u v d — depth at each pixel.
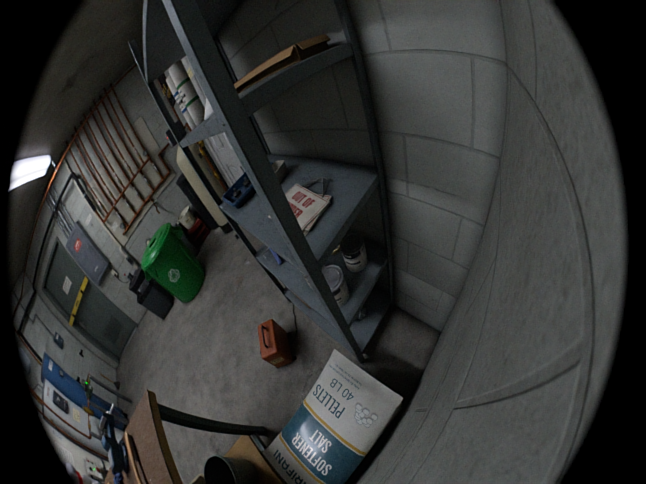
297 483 0.553
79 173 1.092
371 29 0.328
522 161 0.132
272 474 0.718
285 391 1.171
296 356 1.297
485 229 0.410
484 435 0.060
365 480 0.411
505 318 0.113
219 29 0.553
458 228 0.537
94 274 1.509
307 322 1.422
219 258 2.313
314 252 0.523
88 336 1.472
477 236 0.490
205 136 0.370
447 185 0.481
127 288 2.105
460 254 0.590
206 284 2.130
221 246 2.448
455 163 0.420
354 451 0.581
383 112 0.484
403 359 1.034
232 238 2.443
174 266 1.788
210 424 0.667
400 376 0.985
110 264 1.810
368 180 0.611
